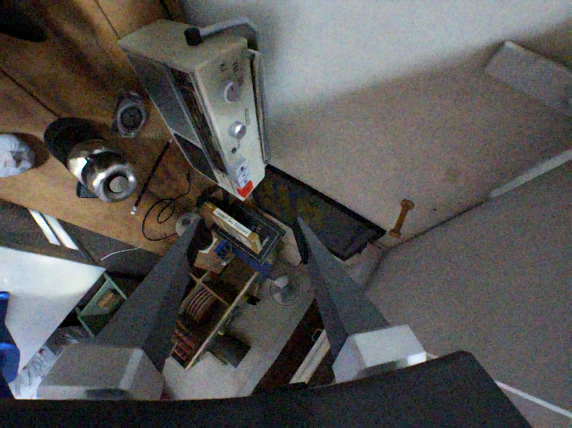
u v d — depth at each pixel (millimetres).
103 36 202
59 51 176
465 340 153
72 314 1087
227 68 205
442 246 279
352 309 62
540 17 101
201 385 1630
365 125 279
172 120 309
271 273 2053
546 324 102
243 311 1907
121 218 374
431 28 145
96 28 192
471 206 265
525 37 113
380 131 271
